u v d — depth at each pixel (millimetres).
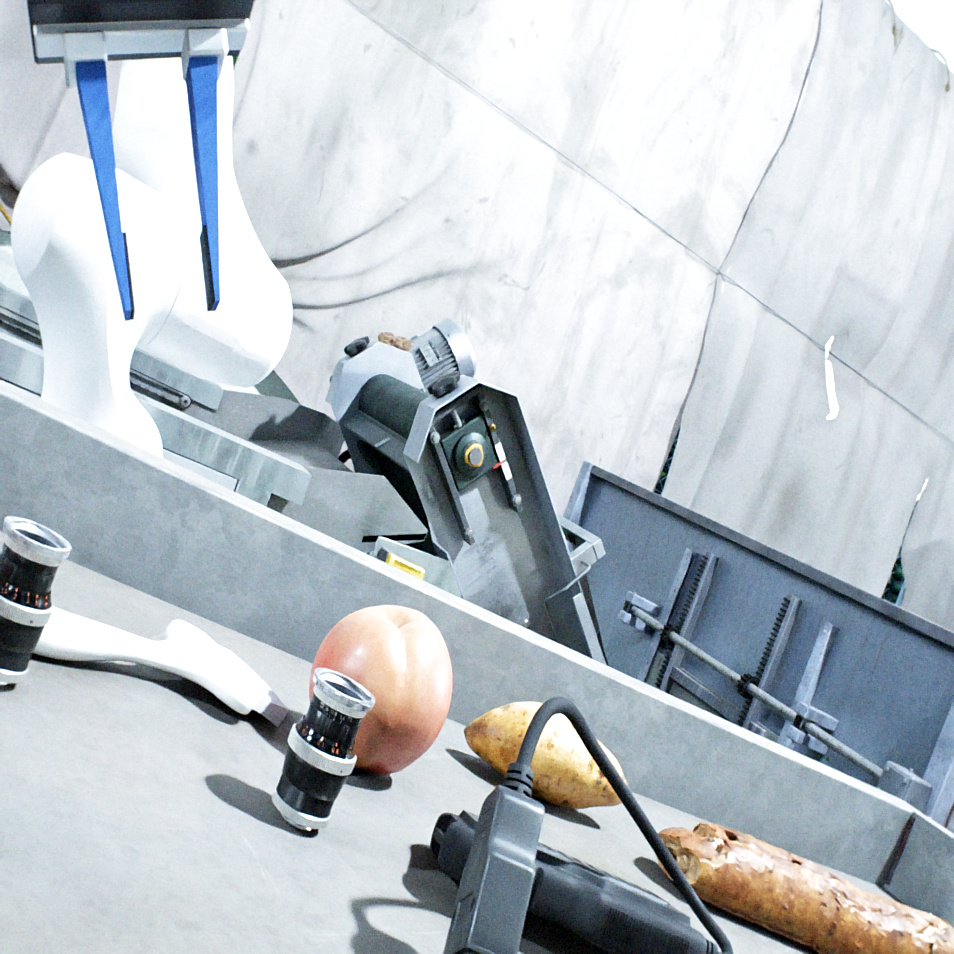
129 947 303
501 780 668
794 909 630
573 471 3542
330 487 1677
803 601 2327
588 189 3418
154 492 645
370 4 3009
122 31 472
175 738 466
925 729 1947
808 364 3922
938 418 4279
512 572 1893
